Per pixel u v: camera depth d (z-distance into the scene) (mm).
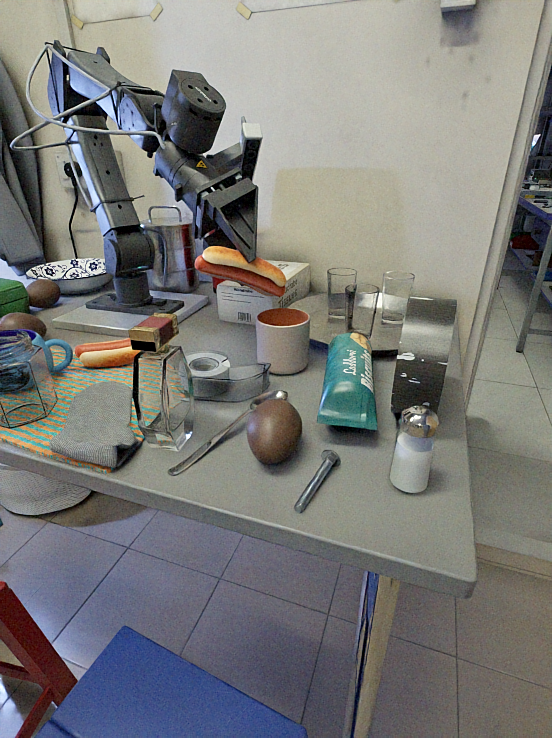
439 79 736
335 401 464
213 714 468
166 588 1110
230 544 1234
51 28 925
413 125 779
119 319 779
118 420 500
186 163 544
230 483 414
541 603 1065
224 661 949
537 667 933
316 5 748
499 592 1092
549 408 1869
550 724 840
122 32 879
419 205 835
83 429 480
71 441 435
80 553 1209
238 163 596
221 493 402
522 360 2300
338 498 395
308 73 799
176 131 513
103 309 824
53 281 920
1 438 477
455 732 830
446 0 663
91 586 1116
